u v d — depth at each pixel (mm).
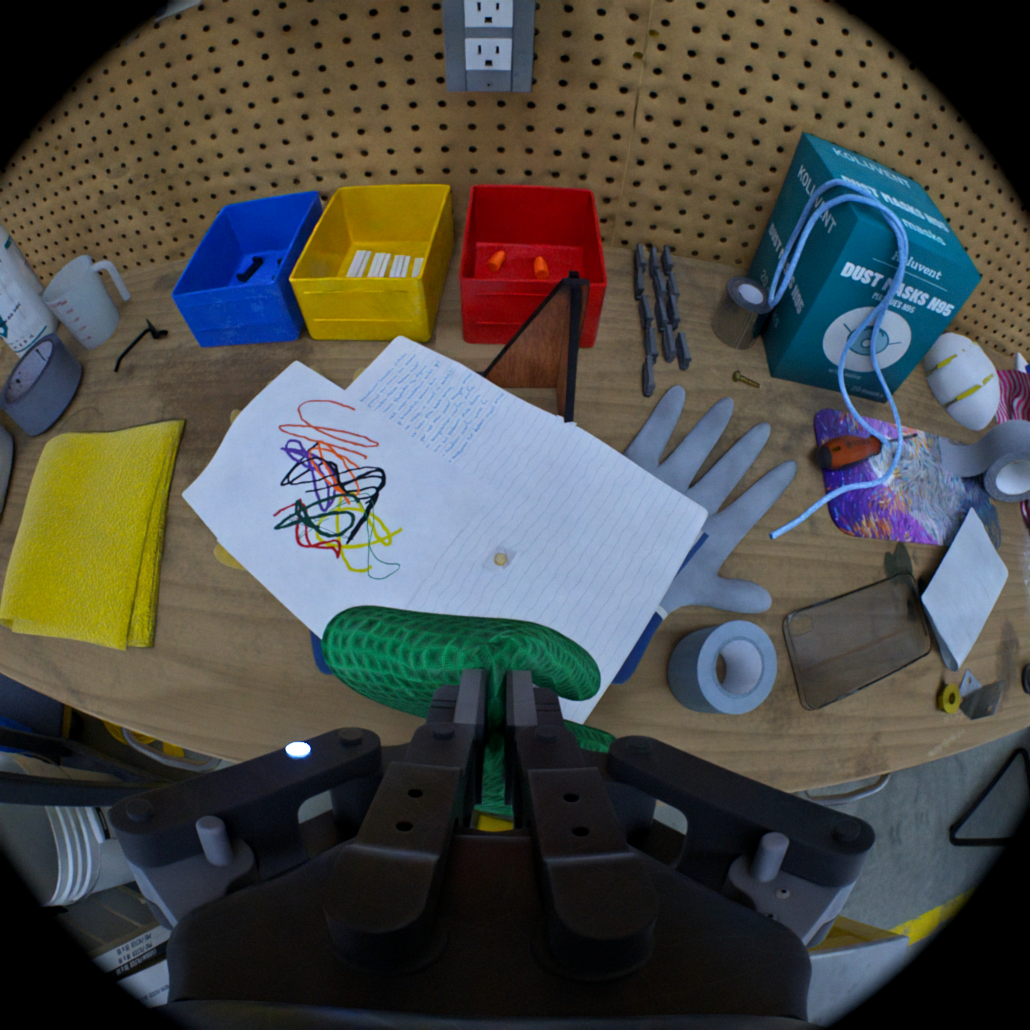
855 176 297
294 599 345
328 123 385
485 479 380
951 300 297
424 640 170
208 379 438
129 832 57
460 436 399
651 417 408
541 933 52
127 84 288
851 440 384
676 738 325
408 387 413
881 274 304
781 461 407
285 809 81
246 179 435
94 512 370
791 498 394
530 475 378
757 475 402
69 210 413
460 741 104
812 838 64
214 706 328
